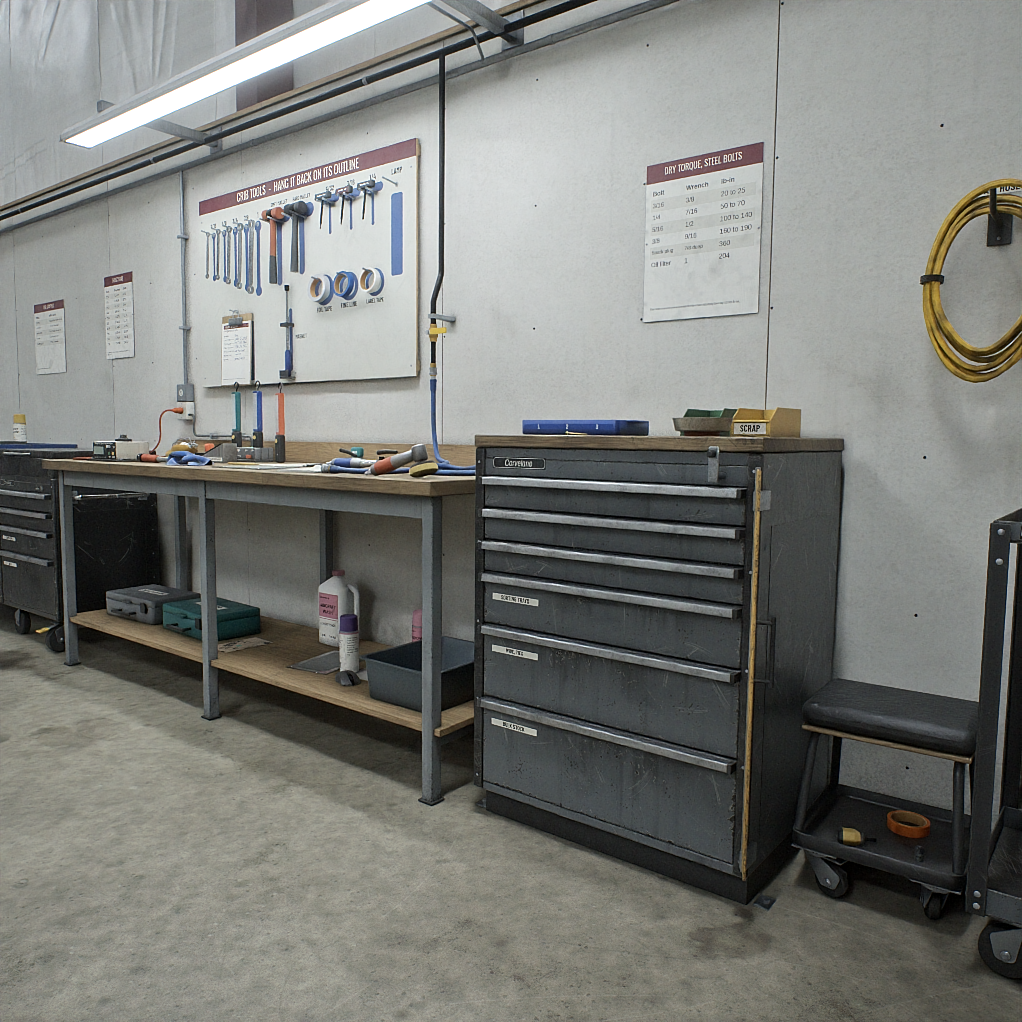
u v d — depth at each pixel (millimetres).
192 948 1671
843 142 2129
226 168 3754
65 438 4896
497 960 1645
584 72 2583
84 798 2351
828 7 2129
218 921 1765
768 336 2284
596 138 2572
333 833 2164
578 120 2607
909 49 2021
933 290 1950
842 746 2230
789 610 1911
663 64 2419
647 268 2490
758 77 2251
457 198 2931
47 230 4870
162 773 2532
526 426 2193
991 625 1536
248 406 3764
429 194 3010
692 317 2412
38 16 5363
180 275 4038
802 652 2003
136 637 3325
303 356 3466
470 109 2869
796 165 2206
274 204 3520
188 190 3951
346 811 2292
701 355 2406
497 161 2812
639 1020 1479
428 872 1976
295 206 3351
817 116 2164
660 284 2467
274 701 3231
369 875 1959
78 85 5066
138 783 2457
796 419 2141
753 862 1834
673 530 1827
